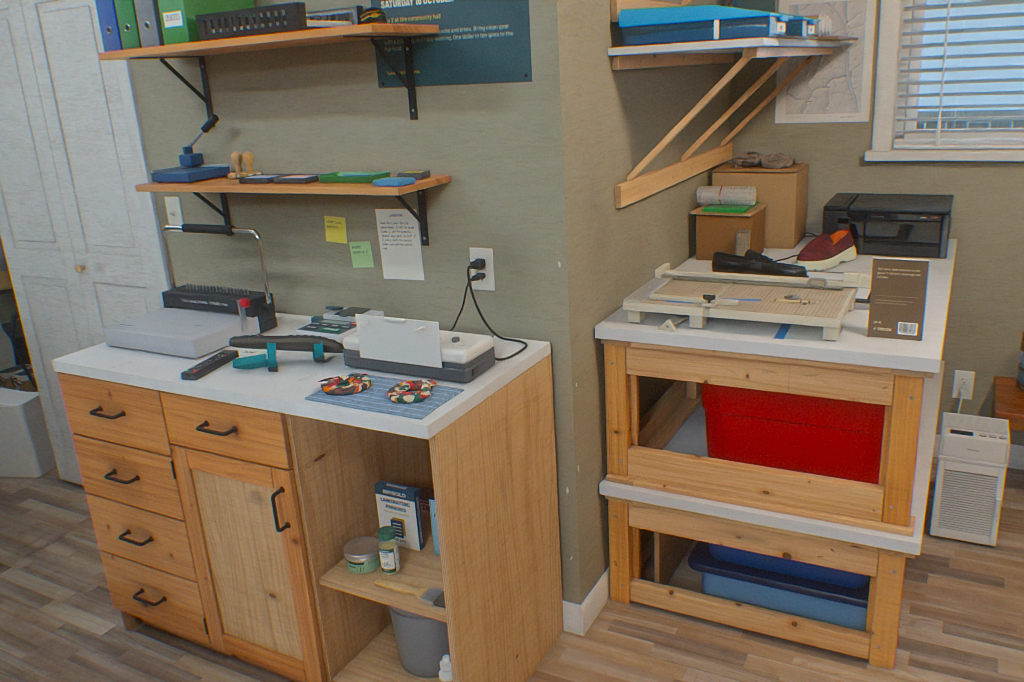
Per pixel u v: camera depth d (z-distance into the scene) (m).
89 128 2.846
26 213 3.161
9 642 2.547
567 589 2.428
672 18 2.116
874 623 2.200
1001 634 2.325
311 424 1.998
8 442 3.612
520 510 2.126
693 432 2.745
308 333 2.275
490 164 2.133
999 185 2.993
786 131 3.284
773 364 2.125
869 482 2.225
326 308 2.391
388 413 1.775
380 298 2.435
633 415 2.403
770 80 3.256
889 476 2.067
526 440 2.118
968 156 2.973
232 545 2.162
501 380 1.970
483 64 2.058
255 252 2.619
